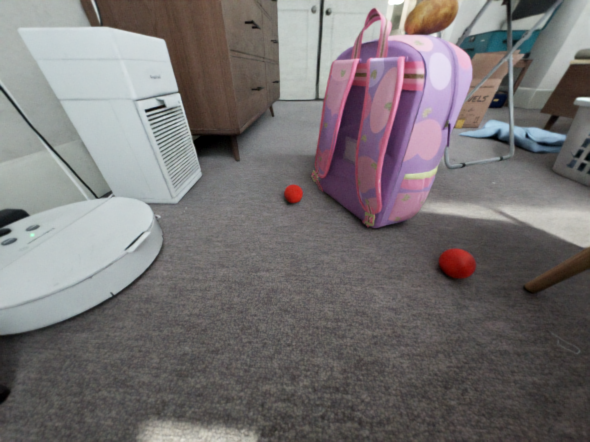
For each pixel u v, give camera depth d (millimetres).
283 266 477
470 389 293
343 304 400
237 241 547
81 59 464
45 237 428
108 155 593
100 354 331
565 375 306
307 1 2371
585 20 1901
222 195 748
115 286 393
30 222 470
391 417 270
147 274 460
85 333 358
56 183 611
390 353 331
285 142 1286
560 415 271
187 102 797
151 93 561
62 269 360
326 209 670
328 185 716
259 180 847
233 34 746
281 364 319
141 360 324
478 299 407
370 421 267
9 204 516
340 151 613
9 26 514
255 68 1059
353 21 2597
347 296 414
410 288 428
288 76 2785
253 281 444
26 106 550
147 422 267
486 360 322
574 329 360
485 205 686
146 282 443
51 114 604
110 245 409
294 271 465
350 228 590
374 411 275
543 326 364
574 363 318
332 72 532
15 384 300
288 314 384
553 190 767
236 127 839
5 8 506
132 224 465
